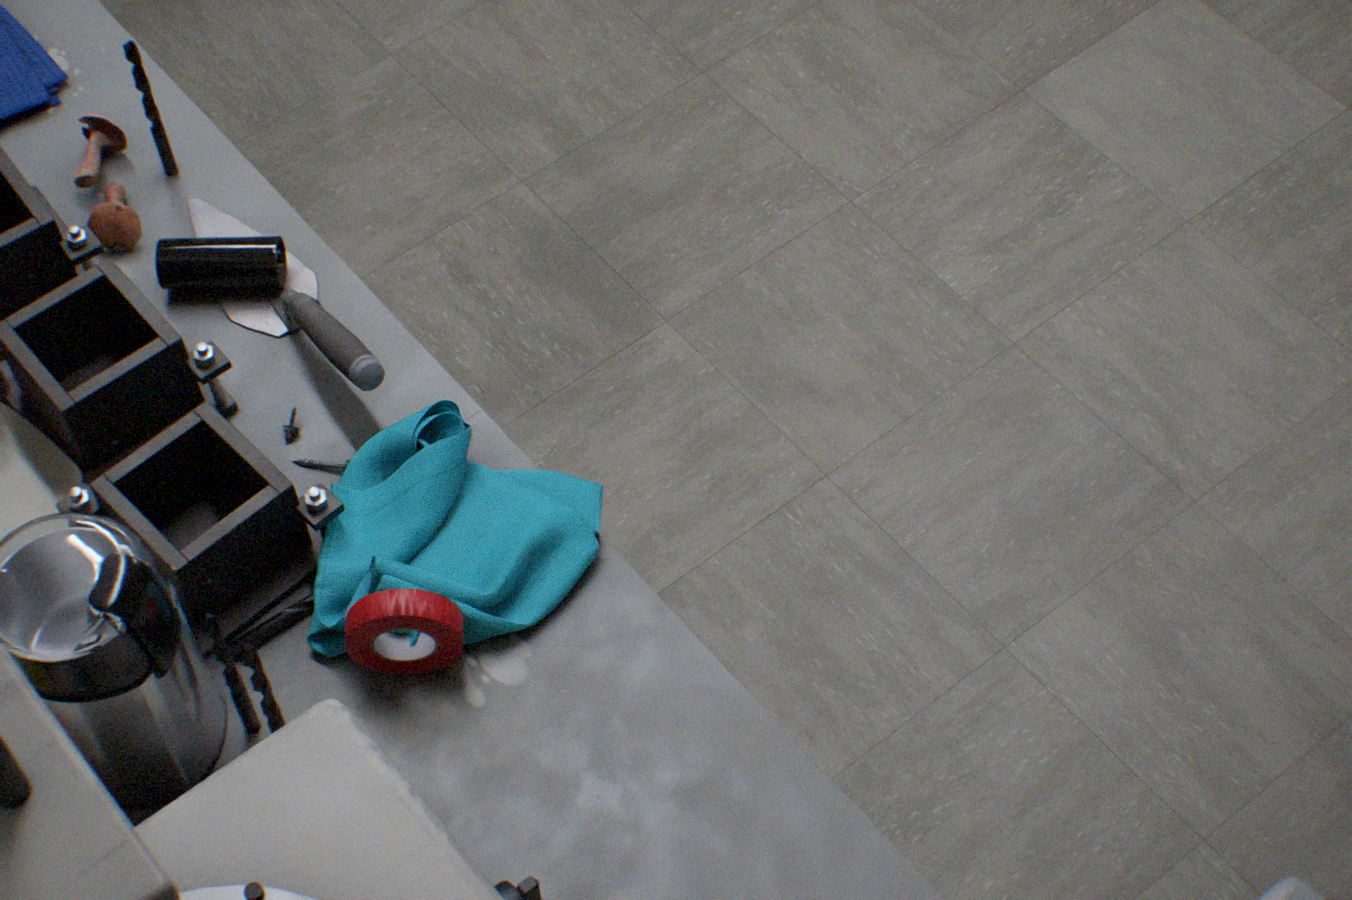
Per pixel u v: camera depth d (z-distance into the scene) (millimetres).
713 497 2539
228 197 1622
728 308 2697
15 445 1490
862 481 2545
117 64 1703
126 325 1521
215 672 1393
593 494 1457
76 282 1477
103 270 1482
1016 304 2687
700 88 2910
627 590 1418
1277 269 2706
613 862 1311
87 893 684
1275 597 2440
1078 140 2837
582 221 2784
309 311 1486
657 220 2781
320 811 1187
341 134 2882
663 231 2771
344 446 1490
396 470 1448
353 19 3004
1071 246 2736
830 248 2746
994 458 2558
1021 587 2458
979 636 2424
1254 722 2353
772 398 2617
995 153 2828
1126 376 2620
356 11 3012
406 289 2730
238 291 1568
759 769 1343
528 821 1327
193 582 1364
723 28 2972
